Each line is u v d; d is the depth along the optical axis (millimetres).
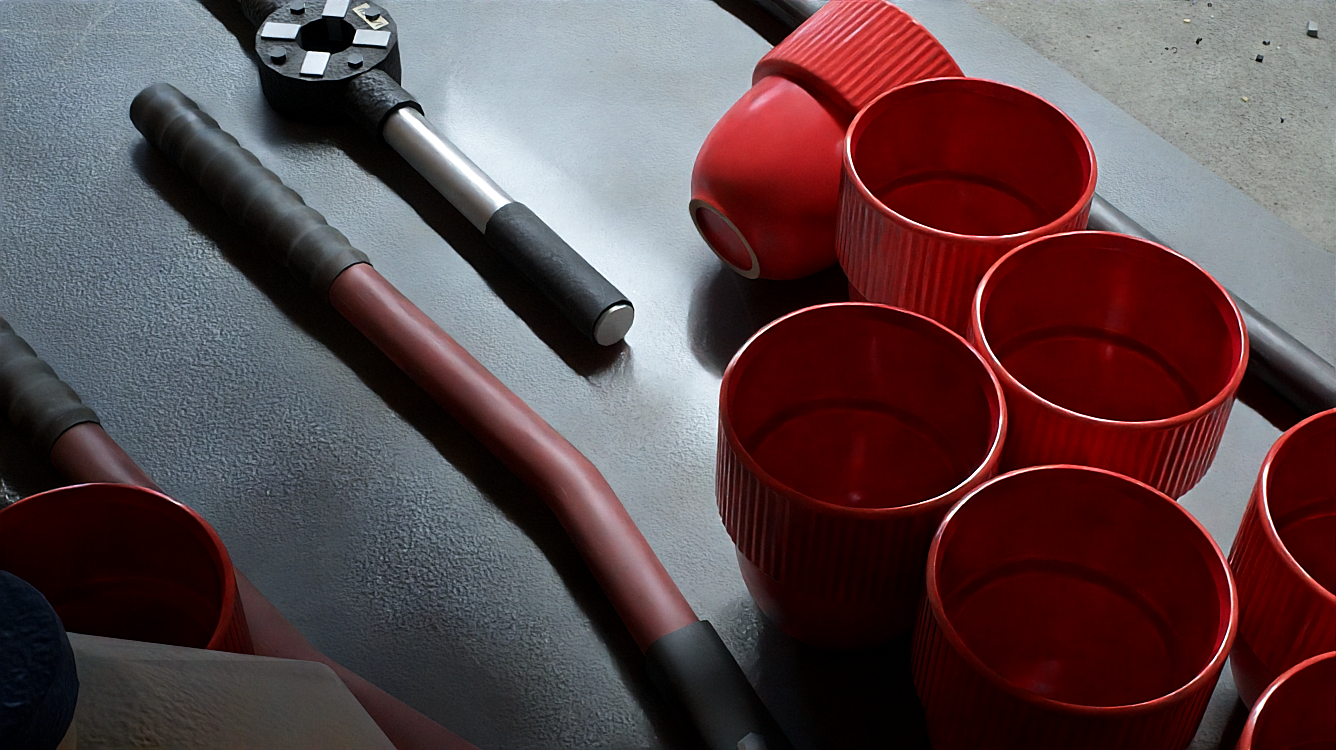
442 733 584
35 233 759
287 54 799
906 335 600
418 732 583
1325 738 539
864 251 646
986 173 699
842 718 613
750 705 594
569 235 762
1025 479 554
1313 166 1070
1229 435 696
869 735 609
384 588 645
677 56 839
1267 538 540
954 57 842
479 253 754
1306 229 1035
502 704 614
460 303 735
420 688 618
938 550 534
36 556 554
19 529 543
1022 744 516
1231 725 613
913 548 556
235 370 710
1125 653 584
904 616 596
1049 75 834
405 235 761
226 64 832
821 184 697
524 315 732
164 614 574
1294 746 538
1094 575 578
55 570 562
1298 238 767
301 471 678
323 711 396
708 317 732
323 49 827
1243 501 675
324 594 642
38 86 820
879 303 655
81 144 795
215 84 822
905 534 550
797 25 836
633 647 630
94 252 752
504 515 666
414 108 787
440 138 770
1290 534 596
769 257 710
